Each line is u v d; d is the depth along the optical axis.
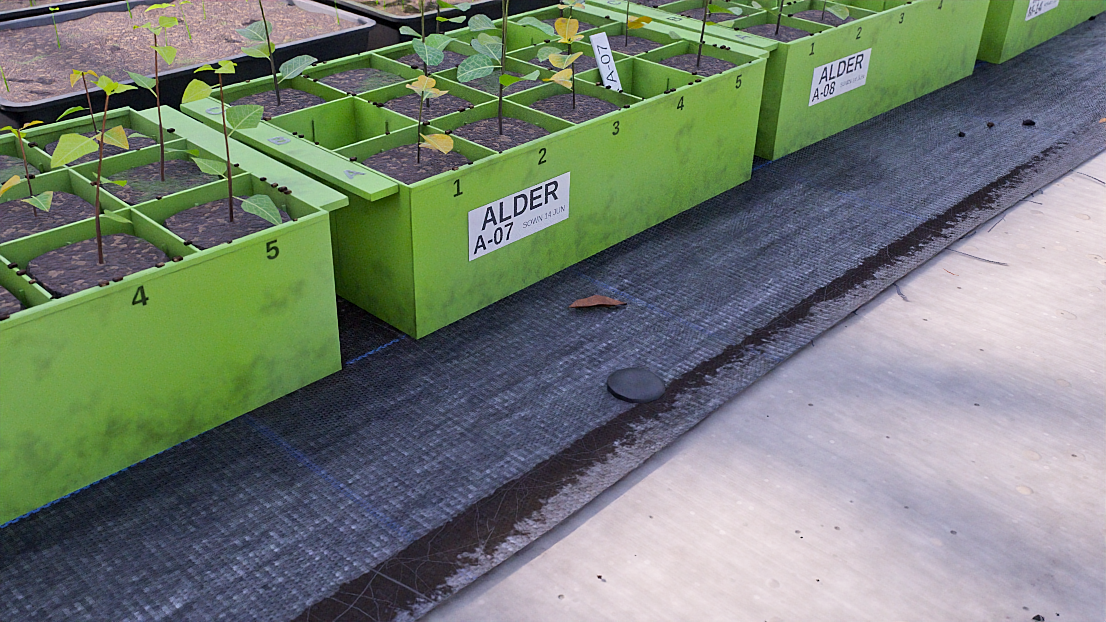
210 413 0.561
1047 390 0.619
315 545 0.490
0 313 0.482
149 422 0.536
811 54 0.889
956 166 0.906
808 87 0.906
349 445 0.555
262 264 0.550
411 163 0.645
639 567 0.485
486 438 0.563
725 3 0.975
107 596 0.461
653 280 0.720
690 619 0.459
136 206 0.567
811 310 0.686
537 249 0.702
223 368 0.556
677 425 0.571
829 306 0.690
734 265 0.741
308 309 0.583
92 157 0.639
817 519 0.517
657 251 0.757
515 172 0.658
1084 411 0.602
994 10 1.145
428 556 0.483
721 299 0.699
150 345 0.520
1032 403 0.607
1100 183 0.885
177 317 0.525
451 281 0.651
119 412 0.521
